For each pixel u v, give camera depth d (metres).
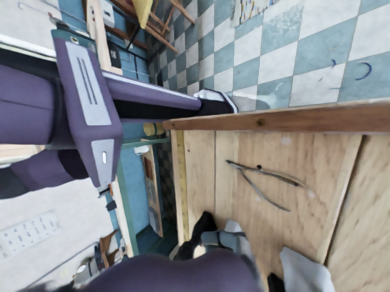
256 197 0.169
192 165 0.266
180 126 0.219
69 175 0.352
